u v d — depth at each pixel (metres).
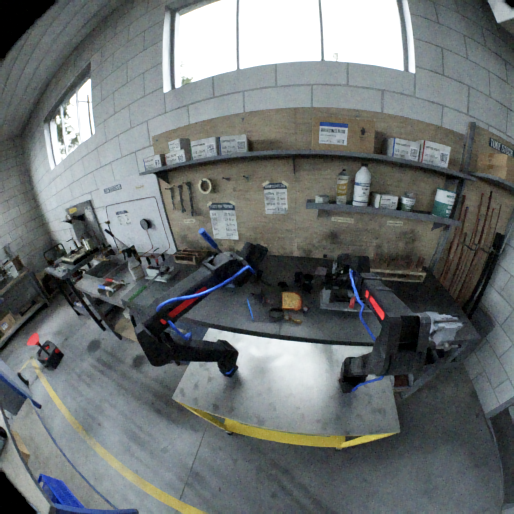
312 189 0.990
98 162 1.077
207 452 0.794
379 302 0.325
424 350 0.230
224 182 1.051
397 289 0.907
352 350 0.632
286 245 1.227
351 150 0.684
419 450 0.671
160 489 0.499
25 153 0.994
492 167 0.519
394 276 0.997
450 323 0.519
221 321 0.761
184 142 0.841
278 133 0.846
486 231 0.824
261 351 0.649
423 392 1.037
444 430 0.722
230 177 1.028
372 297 0.365
